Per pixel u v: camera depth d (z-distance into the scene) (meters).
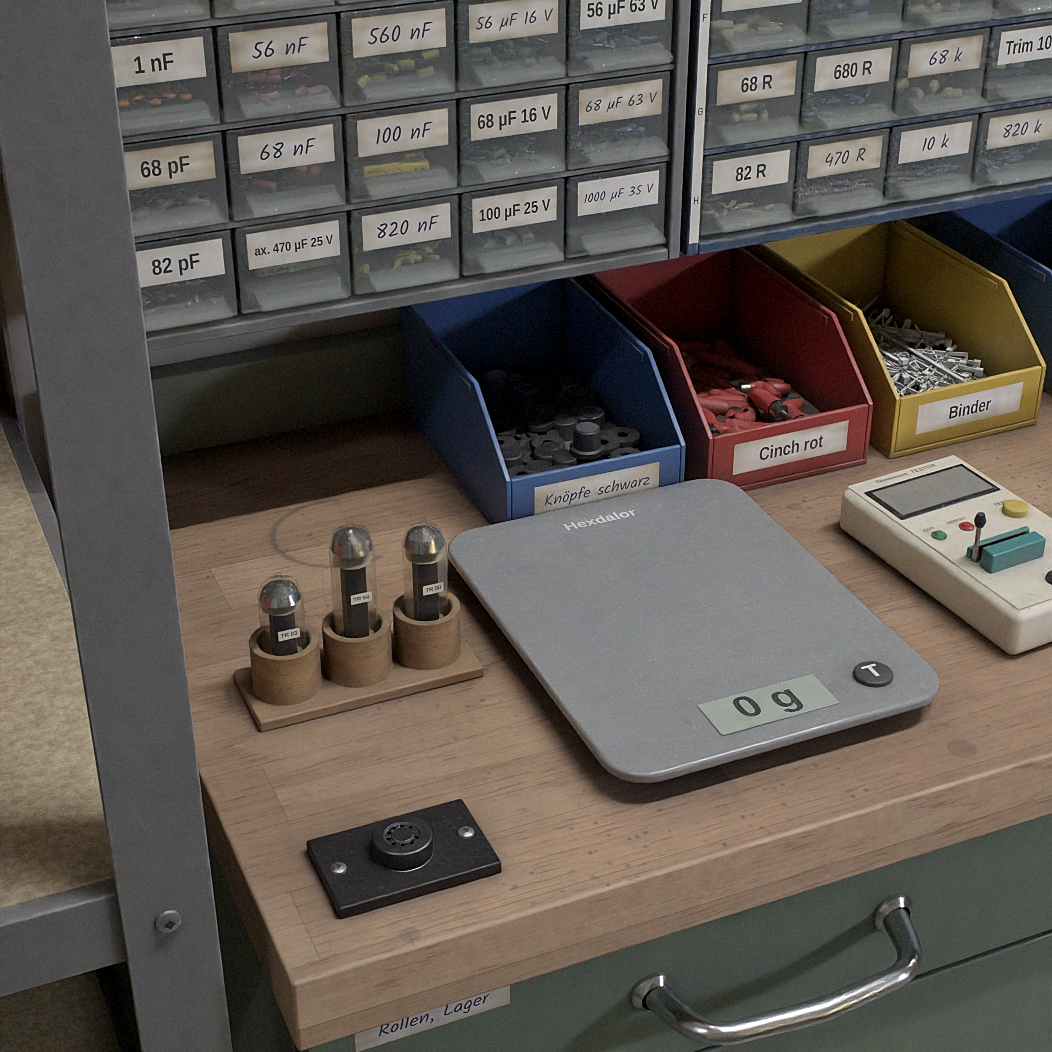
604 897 0.738
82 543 0.584
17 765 0.725
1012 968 0.921
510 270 0.934
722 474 0.999
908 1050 0.919
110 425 0.568
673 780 0.795
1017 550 0.888
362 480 1.023
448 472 1.031
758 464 1.005
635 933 0.756
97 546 0.587
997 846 0.867
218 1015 0.708
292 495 1.009
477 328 1.081
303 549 0.960
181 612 0.909
